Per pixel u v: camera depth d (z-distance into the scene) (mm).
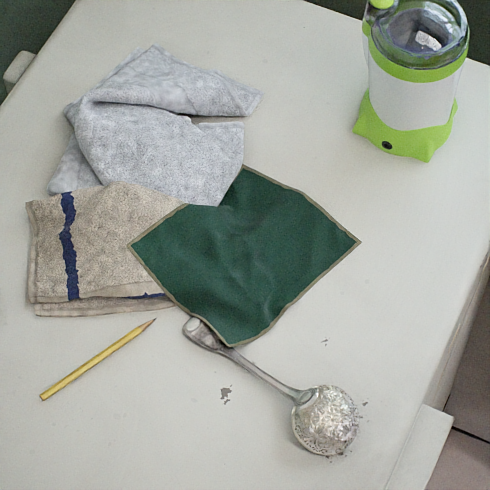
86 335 1247
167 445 1188
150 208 1266
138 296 1249
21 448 1186
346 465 1178
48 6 1785
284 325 1253
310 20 1457
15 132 1374
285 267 1286
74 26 1452
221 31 1448
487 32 1914
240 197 1330
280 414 1204
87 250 1266
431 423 1221
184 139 1316
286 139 1370
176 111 1356
